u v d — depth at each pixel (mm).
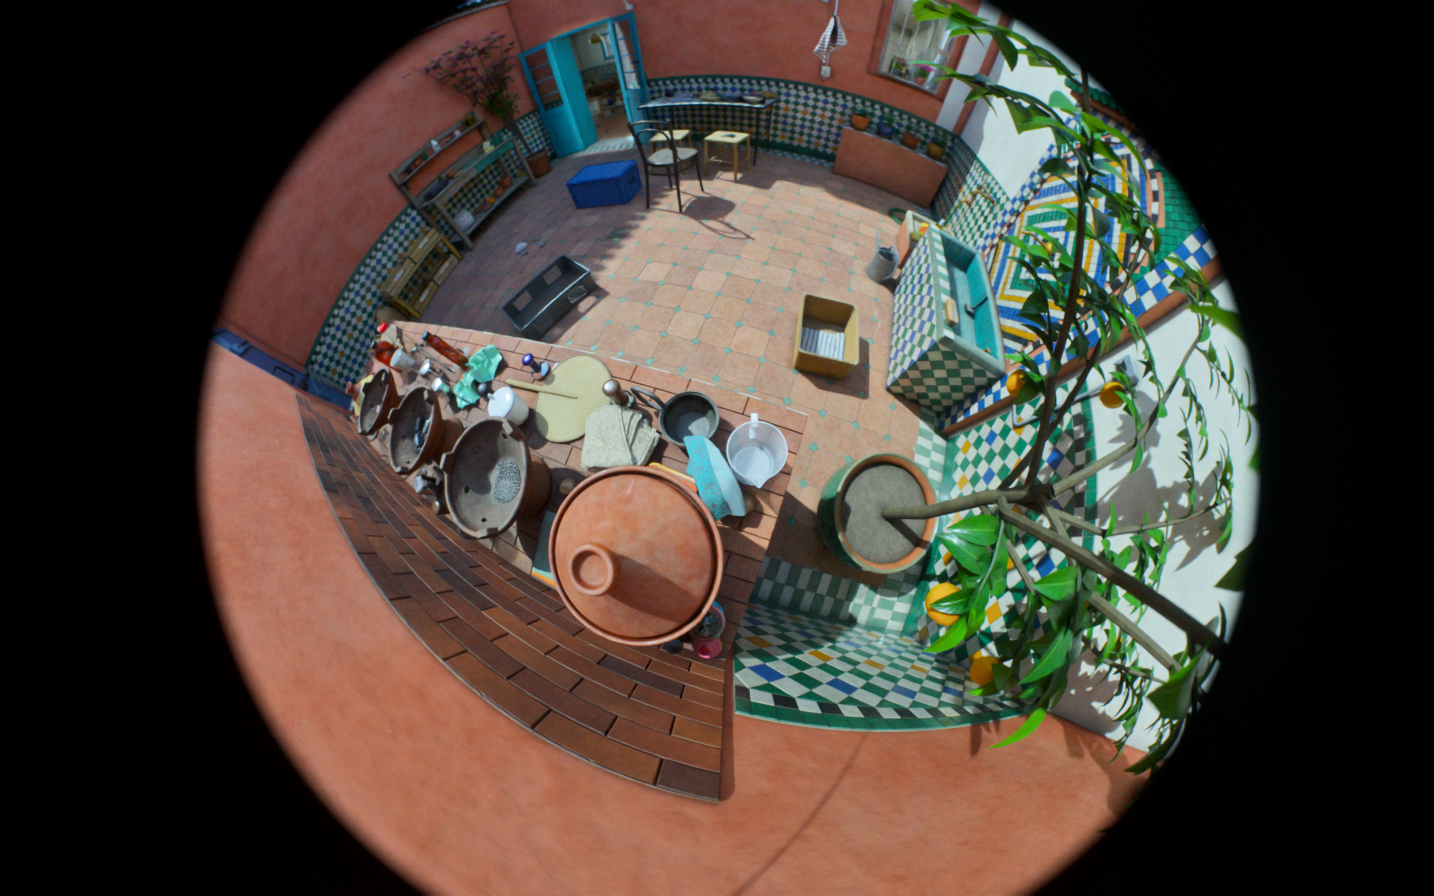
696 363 1614
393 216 978
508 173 1960
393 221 1016
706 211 1919
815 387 1581
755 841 131
